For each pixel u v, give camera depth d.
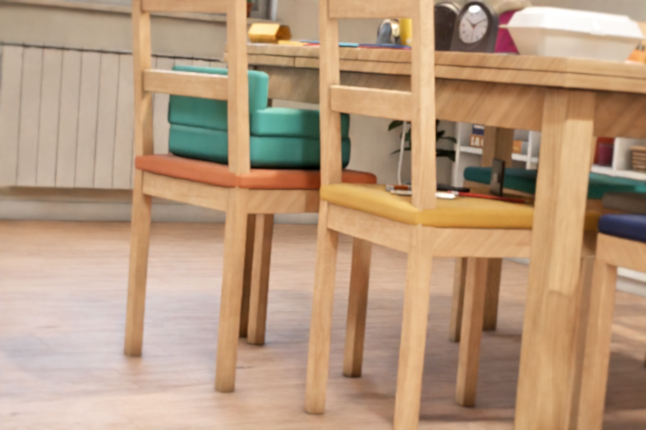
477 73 2.410
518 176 3.334
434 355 3.392
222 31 5.770
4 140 5.270
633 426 2.822
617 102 2.318
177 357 3.143
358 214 2.552
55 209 5.514
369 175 3.020
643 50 3.301
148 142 3.067
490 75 2.374
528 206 2.487
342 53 2.853
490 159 3.736
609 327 2.467
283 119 2.879
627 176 4.701
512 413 2.853
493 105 2.445
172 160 2.974
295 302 4.007
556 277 2.279
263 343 3.364
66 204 5.533
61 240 4.938
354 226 2.566
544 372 2.295
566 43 2.291
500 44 2.698
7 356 3.020
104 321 3.501
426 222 2.337
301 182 2.890
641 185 3.328
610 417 2.885
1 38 5.329
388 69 2.687
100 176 5.475
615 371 3.367
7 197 5.425
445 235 2.363
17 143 5.296
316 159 2.962
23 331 3.300
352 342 3.060
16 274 4.122
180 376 2.957
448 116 2.576
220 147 2.924
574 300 2.305
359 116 6.143
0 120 5.252
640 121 2.348
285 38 3.346
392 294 4.292
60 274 4.184
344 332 3.602
